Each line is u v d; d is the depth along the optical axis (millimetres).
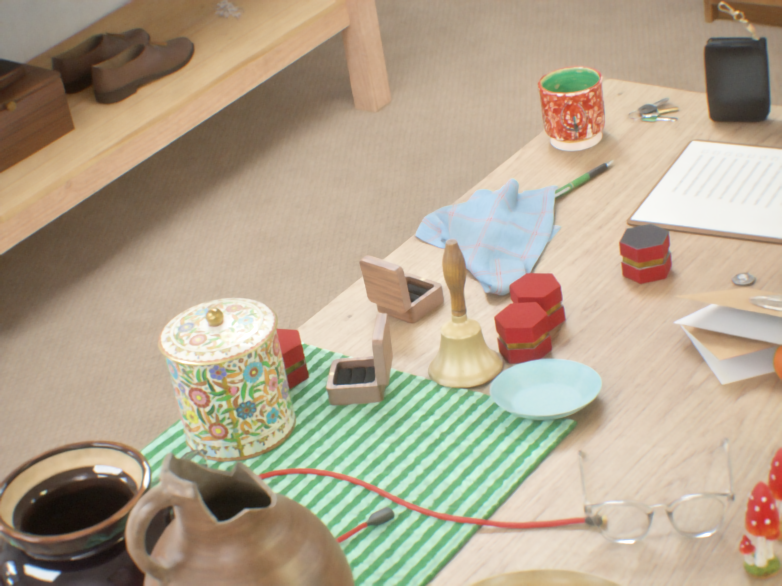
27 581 1652
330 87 4577
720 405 1925
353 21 4302
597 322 2095
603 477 1852
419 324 2151
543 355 2052
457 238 2267
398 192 4051
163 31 4256
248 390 1928
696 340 2033
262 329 1931
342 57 4723
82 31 4334
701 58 4388
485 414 1969
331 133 4355
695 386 1960
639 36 4549
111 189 4284
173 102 3908
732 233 2209
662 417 1922
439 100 4416
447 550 1786
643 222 2264
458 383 2017
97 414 3483
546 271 2208
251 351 1907
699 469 1839
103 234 4100
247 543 1481
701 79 4292
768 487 1650
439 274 2241
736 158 2363
